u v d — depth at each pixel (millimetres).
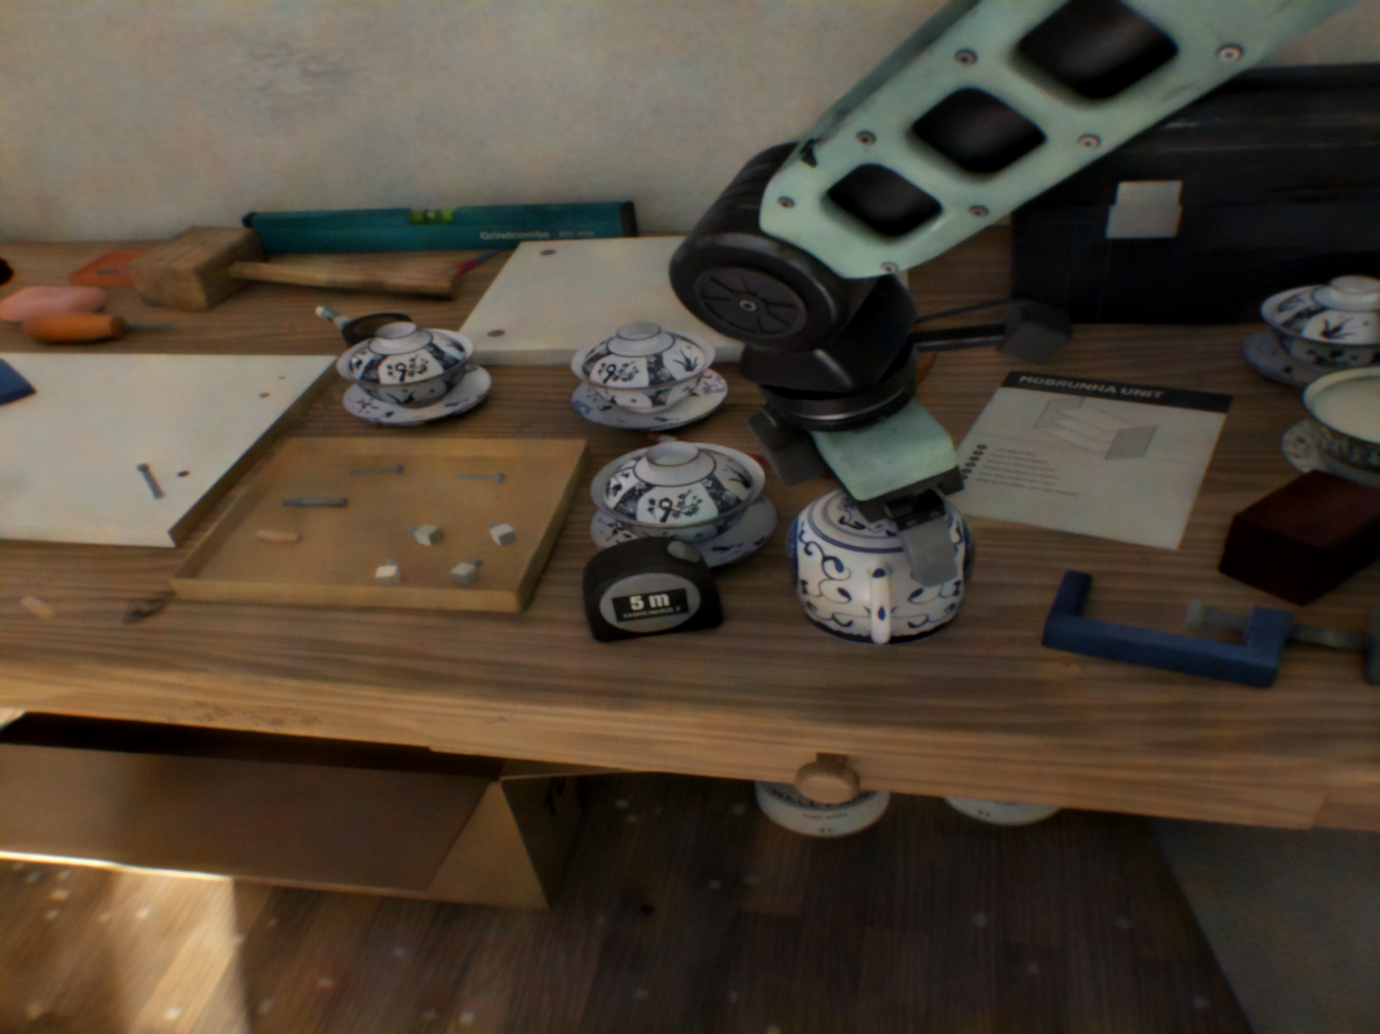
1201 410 829
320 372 990
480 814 1216
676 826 1433
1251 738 578
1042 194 879
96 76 1251
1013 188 363
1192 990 1191
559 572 749
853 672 646
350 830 1097
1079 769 601
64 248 1372
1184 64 304
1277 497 664
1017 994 1206
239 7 1164
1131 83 334
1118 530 724
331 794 1153
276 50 1190
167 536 810
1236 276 899
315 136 1252
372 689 676
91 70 1247
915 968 1242
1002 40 318
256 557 791
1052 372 899
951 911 1295
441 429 920
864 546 622
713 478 710
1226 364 883
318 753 1523
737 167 1185
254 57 1200
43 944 1380
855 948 1269
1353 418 695
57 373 1042
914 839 1381
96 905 1420
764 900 1331
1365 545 654
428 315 1106
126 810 1148
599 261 1133
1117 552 710
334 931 1355
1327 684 603
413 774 1178
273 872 1046
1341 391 720
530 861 1271
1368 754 563
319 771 1192
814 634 675
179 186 1332
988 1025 1182
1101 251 904
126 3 1184
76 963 1353
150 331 1141
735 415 893
